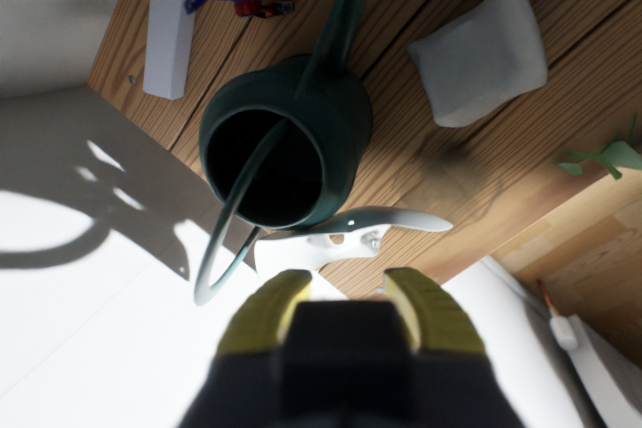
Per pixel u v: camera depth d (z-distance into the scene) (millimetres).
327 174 234
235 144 323
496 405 96
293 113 230
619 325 1187
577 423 823
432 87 258
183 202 477
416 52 269
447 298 178
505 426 89
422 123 339
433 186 362
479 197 358
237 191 193
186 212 470
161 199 457
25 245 327
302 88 227
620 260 1094
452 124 275
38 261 325
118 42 366
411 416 83
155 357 335
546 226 1094
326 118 232
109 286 349
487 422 91
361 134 280
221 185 264
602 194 1023
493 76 247
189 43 347
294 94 229
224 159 304
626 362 1046
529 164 335
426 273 409
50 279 322
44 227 346
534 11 286
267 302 182
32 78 418
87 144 438
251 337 146
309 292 224
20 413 263
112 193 417
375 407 83
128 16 353
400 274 217
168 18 318
